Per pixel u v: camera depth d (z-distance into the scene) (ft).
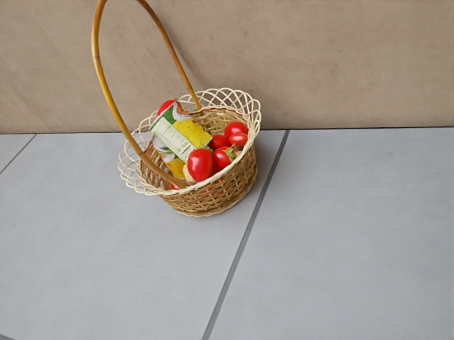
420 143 2.525
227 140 2.636
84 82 3.493
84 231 3.054
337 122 2.825
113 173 3.454
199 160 2.359
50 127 4.287
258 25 2.460
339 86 2.589
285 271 2.226
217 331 2.119
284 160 2.840
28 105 4.106
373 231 2.211
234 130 2.682
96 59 1.842
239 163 2.494
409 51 2.247
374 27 2.213
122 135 3.842
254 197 2.693
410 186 2.330
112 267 2.696
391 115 2.618
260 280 2.241
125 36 2.916
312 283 2.122
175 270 2.496
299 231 2.379
